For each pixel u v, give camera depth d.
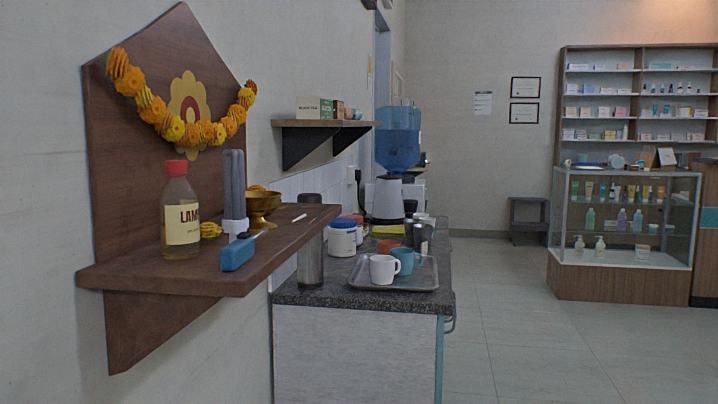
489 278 4.302
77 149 0.640
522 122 5.569
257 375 1.312
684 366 2.749
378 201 2.285
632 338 3.107
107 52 0.646
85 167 0.655
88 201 0.662
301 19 1.613
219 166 1.023
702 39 5.178
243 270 0.645
